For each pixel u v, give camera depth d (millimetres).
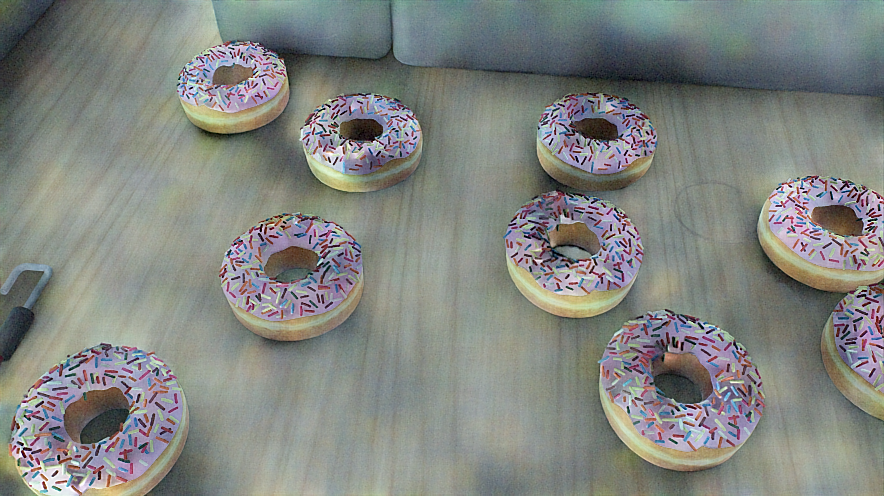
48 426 396
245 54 630
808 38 619
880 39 612
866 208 510
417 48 666
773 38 622
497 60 666
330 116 572
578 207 505
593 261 475
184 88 602
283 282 460
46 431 393
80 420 418
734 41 628
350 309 479
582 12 623
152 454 391
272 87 607
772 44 626
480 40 653
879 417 435
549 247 485
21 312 476
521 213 505
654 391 412
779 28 615
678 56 644
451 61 672
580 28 634
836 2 593
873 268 482
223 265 479
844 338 440
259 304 452
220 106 591
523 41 649
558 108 577
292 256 498
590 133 598
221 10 659
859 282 490
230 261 472
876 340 432
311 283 457
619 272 473
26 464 383
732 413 402
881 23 602
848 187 519
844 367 438
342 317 475
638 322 442
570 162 551
